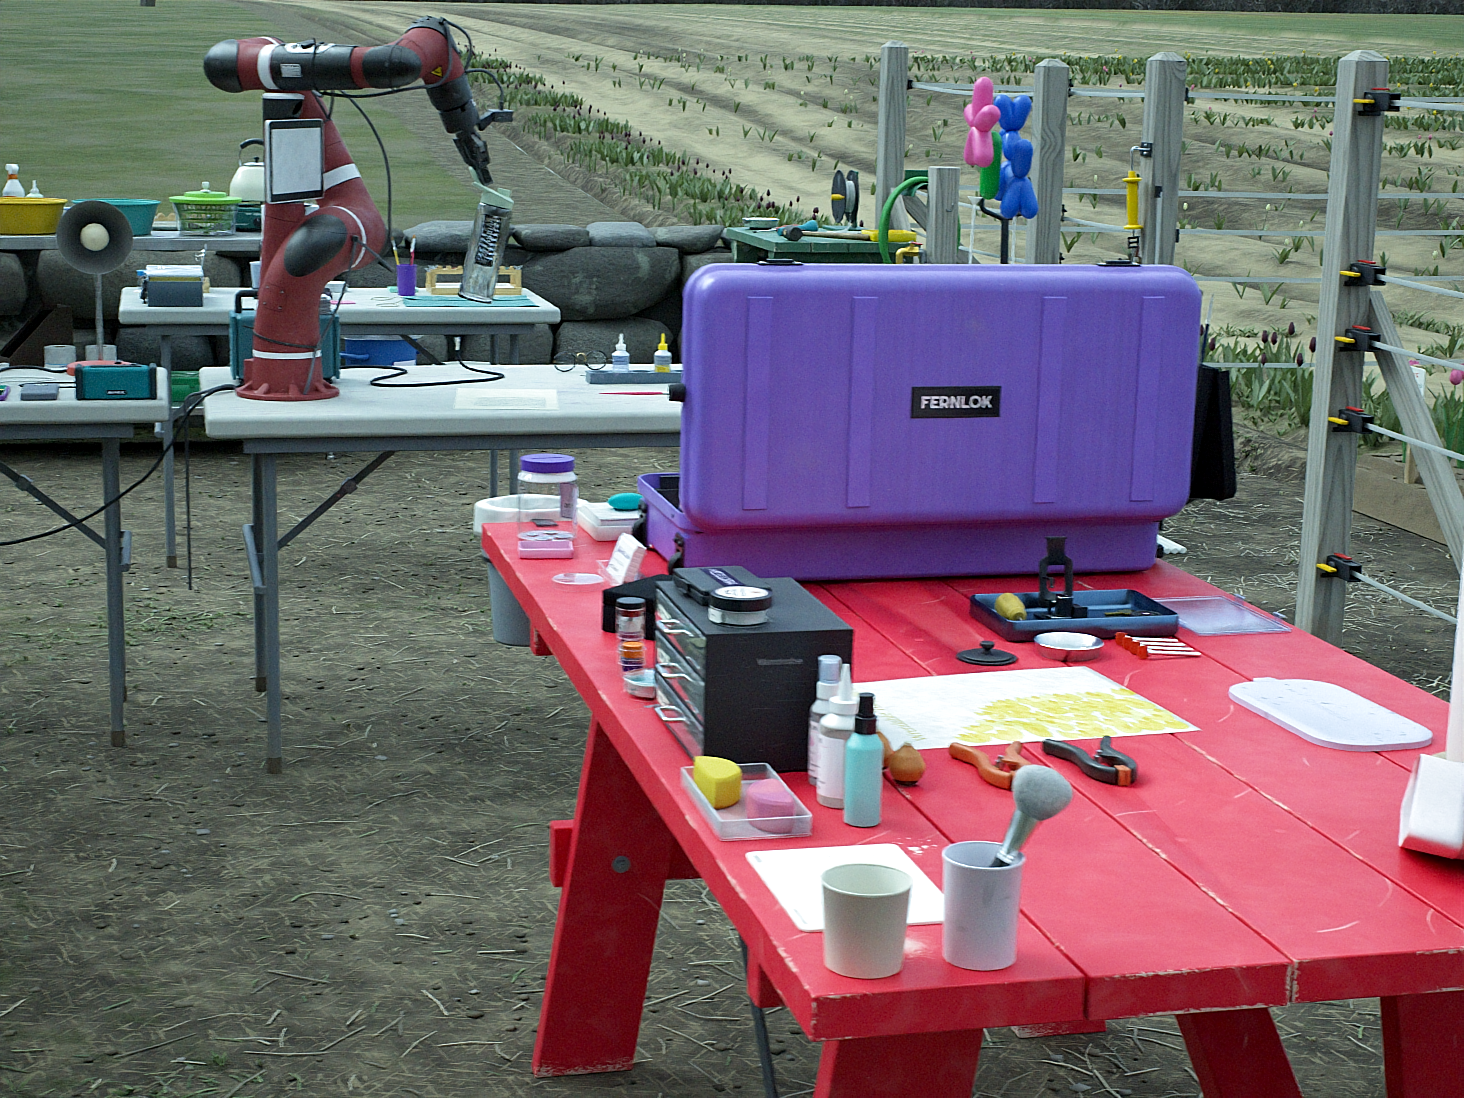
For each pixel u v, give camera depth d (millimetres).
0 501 7406
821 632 2246
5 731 4875
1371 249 5624
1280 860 2051
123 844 4219
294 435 4476
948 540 3126
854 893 1740
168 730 4938
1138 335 3057
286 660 5535
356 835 4297
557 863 3267
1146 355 3062
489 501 3599
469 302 6664
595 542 3348
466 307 6534
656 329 9420
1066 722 2471
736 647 2228
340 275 9049
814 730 2217
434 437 4564
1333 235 5639
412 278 6808
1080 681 2640
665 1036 3439
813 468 2985
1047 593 2940
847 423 2984
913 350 2985
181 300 6354
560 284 9210
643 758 2322
